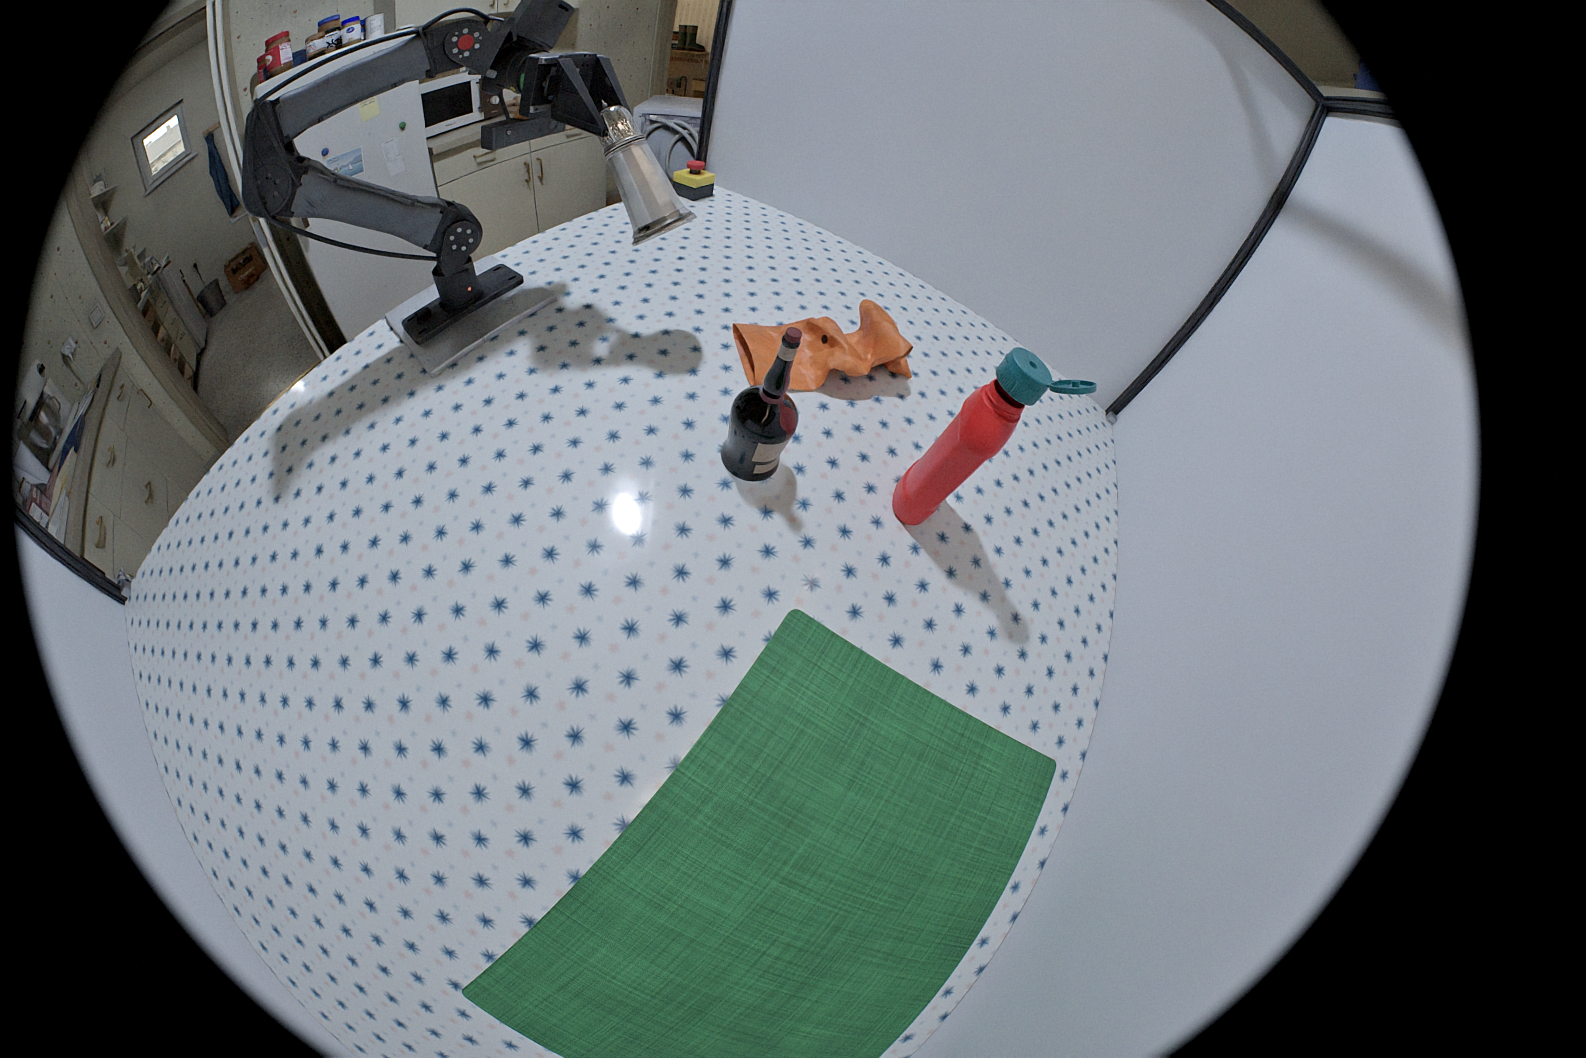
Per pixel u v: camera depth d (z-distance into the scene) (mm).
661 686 289
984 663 335
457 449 370
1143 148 325
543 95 290
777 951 163
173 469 546
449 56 212
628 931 161
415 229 340
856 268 723
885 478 444
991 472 481
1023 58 354
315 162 199
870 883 206
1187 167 287
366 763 182
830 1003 125
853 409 496
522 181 1506
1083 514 472
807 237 767
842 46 503
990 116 463
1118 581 409
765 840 226
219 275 1411
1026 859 210
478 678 258
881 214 714
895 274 744
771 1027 106
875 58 493
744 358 513
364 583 270
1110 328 557
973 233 629
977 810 246
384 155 837
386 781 181
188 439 718
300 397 355
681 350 504
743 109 698
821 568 371
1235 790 82
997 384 306
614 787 235
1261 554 182
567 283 554
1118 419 611
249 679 165
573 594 318
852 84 553
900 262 760
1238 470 256
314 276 857
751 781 254
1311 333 147
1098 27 231
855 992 133
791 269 671
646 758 254
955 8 349
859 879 208
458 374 425
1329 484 109
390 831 155
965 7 338
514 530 337
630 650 301
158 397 492
